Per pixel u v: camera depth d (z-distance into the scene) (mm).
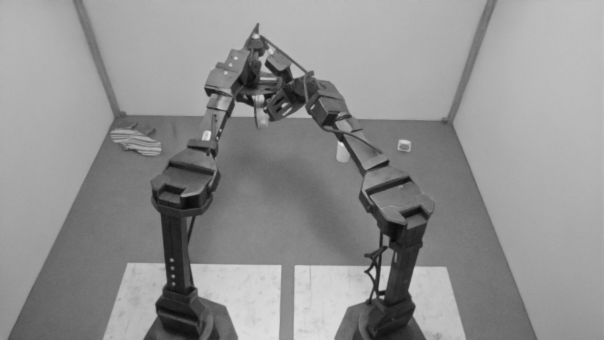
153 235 1190
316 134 1516
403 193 727
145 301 1040
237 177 1357
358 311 1027
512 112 1143
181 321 864
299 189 1327
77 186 1289
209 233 1200
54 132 1158
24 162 1028
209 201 775
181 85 1475
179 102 1528
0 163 942
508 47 1168
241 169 1383
